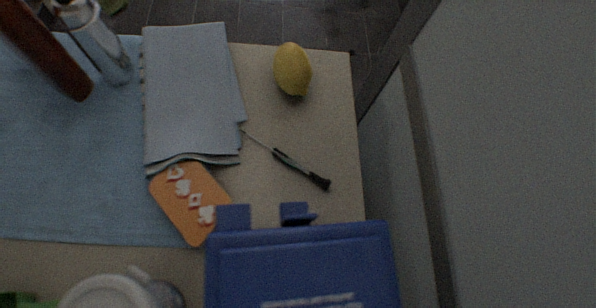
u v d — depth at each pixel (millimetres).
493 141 201
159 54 365
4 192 296
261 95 384
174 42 377
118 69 338
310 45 1502
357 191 352
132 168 324
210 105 357
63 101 344
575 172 139
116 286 180
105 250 293
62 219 296
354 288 206
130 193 314
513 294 177
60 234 291
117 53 325
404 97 346
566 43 144
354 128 383
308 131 373
